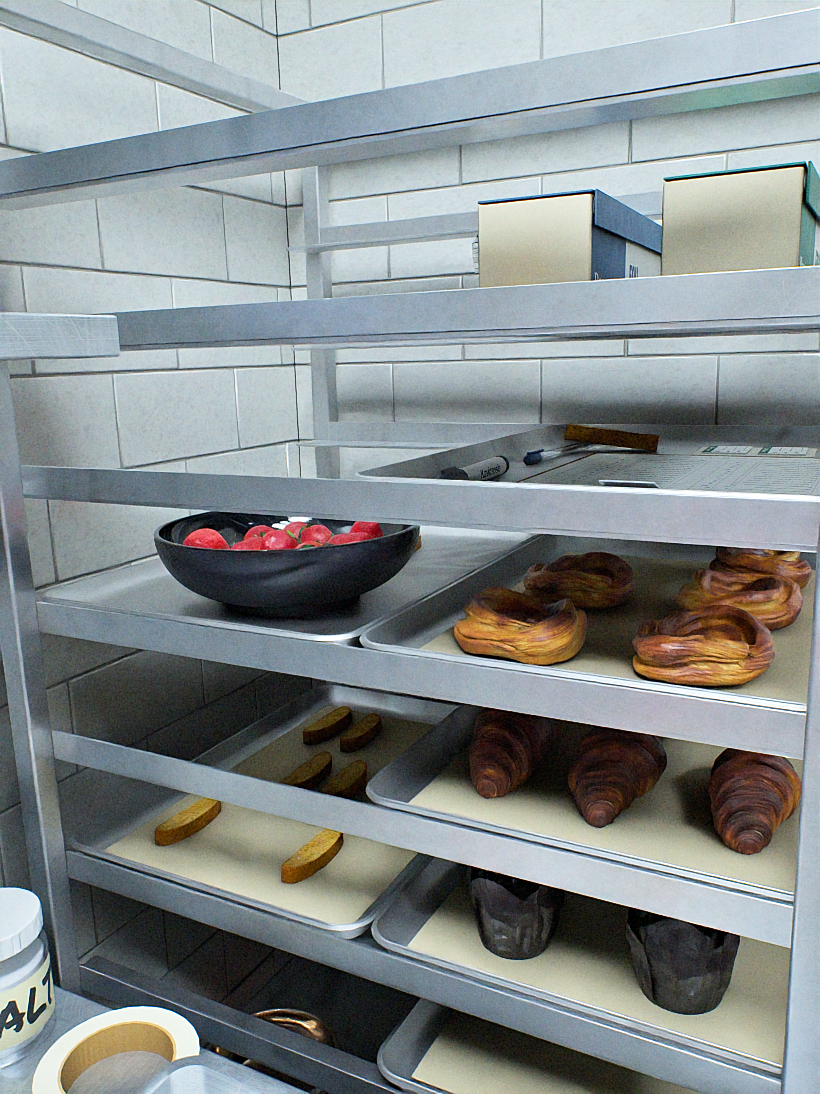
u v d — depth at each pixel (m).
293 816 0.689
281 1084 0.640
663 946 0.615
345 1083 0.719
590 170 1.013
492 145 1.057
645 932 0.622
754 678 0.587
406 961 0.665
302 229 1.199
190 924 1.137
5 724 0.872
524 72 0.500
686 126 0.956
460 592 0.799
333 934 0.718
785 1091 0.521
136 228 0.973
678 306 0.486
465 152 1.074
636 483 0.545
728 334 0.880
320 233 1.113
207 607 0.822
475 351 1.118
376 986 1.189
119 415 0.972
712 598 0.703
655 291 0.490
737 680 0.578
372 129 0.548
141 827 0.906
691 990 0.618
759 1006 0.635
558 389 1.078
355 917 0.750
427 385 1.157
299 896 0.781
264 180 1.159
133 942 1.049
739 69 0.450
